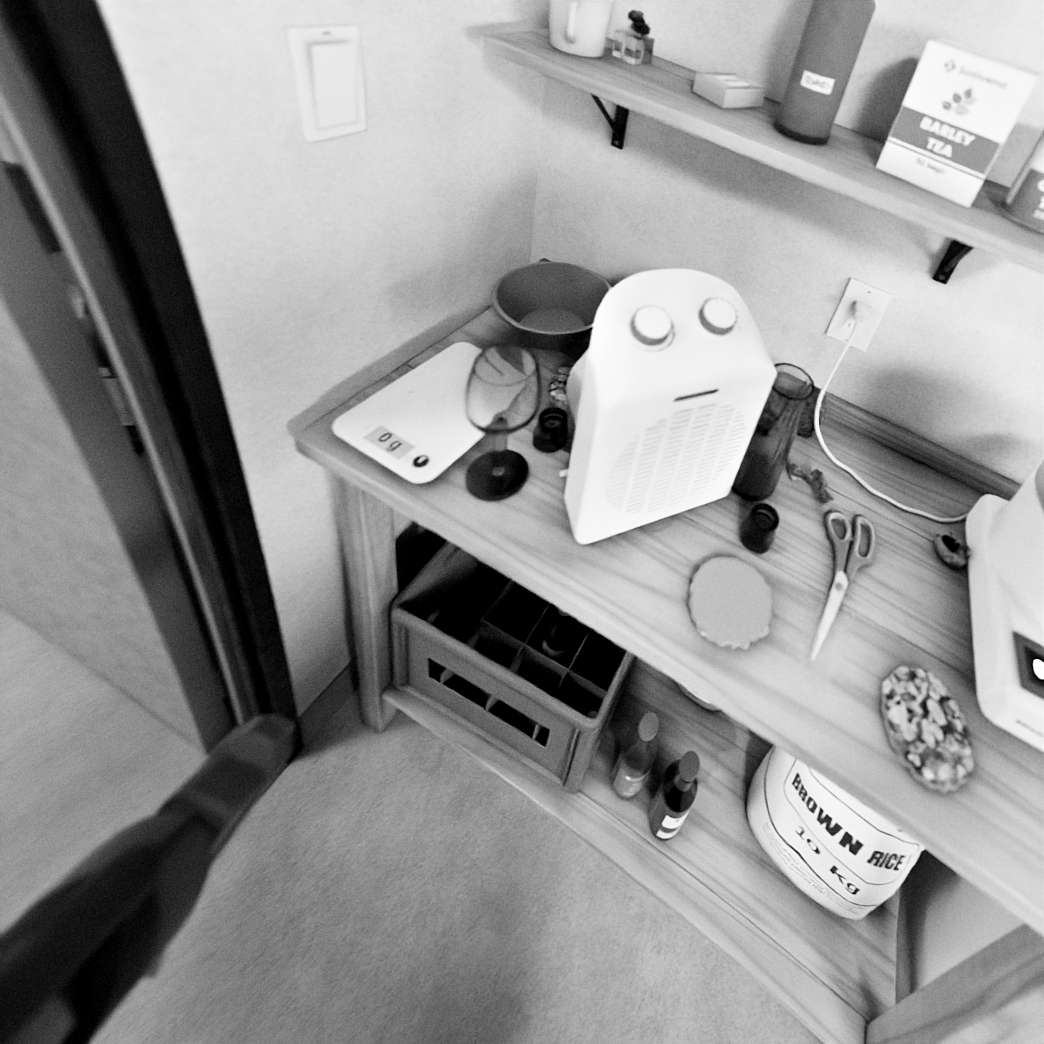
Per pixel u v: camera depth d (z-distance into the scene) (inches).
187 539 30.24
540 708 36.45
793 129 26.12
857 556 29.90
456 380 32.34
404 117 27.95
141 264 21.04
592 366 23.43
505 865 41.24
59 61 17.47
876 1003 36.94
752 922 37.81
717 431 26.89
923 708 24.69
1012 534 27.80
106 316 22.89
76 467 27.35
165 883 17.29
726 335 25.95
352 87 24.40
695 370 24.15
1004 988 26.60
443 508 26.88
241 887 38.61
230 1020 35.51
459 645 36.37
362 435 28.18
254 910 38.08
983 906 35.51
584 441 24.79
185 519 29.62
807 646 25.99
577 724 34.99
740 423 27.43
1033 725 24.08
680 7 31.66
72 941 14.78
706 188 35.77
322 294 27.79
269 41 21.34
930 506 34.59
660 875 38.23
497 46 27.46
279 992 36.28
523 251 42.60
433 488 27.55
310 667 39.93
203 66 19.90
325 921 38.19
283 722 21.59
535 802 39.47
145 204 20.06
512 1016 37.11
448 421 30.00
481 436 29.84
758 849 40.35
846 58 24.49
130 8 17.85
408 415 29.71
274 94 22.19
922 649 27.34
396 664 40.31
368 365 32.58
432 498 27.14
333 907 38.60
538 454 30.51
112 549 30.76
